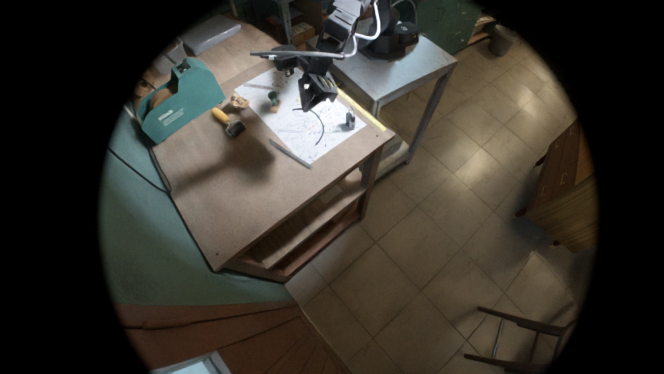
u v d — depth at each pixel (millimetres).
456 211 1502
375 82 790
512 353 1191
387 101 815
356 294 1307
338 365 1055
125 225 345
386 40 788
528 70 2131
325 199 994
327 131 719
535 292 1317
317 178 660
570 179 991
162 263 388
